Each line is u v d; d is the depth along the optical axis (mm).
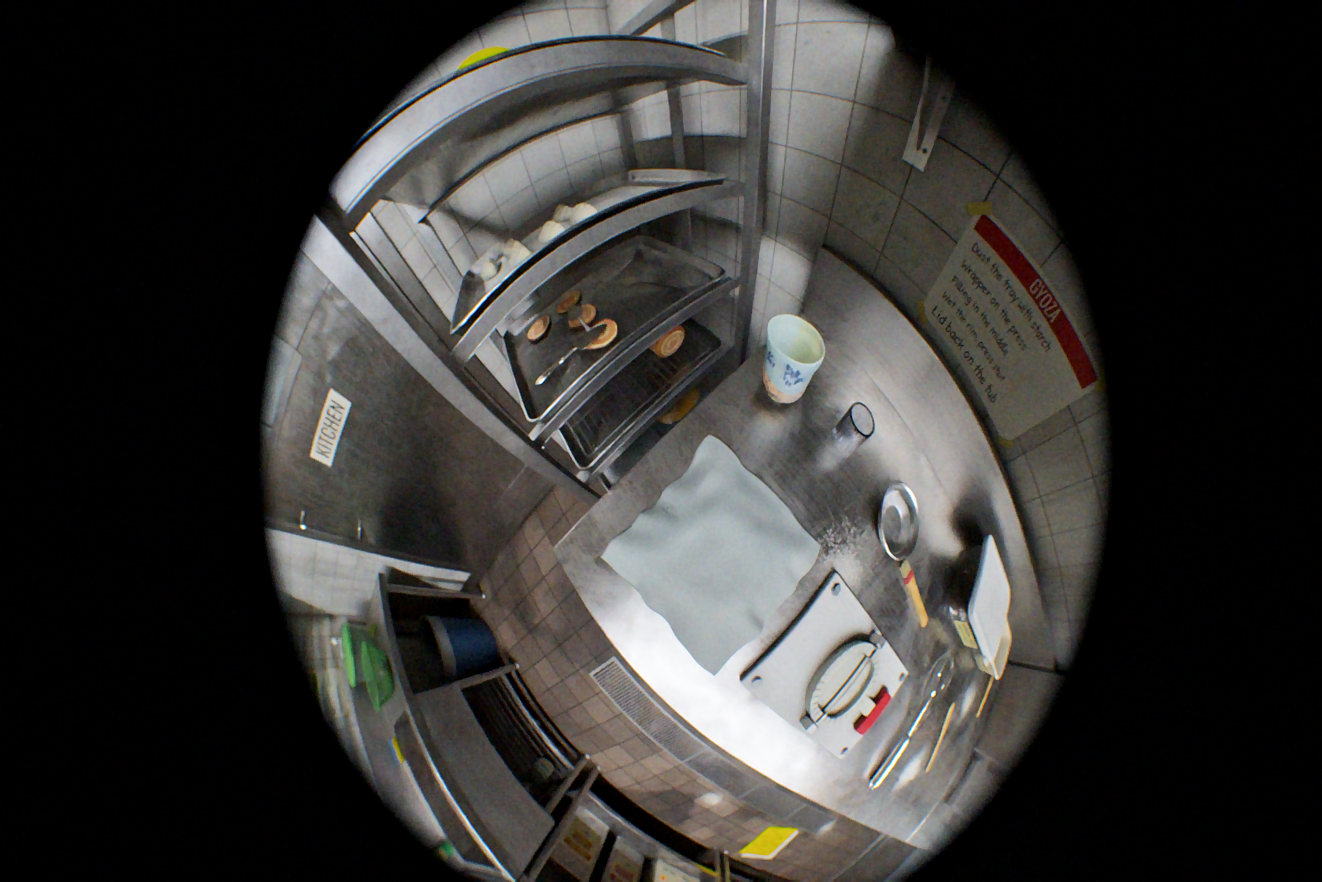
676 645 246
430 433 426
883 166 83
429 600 627
